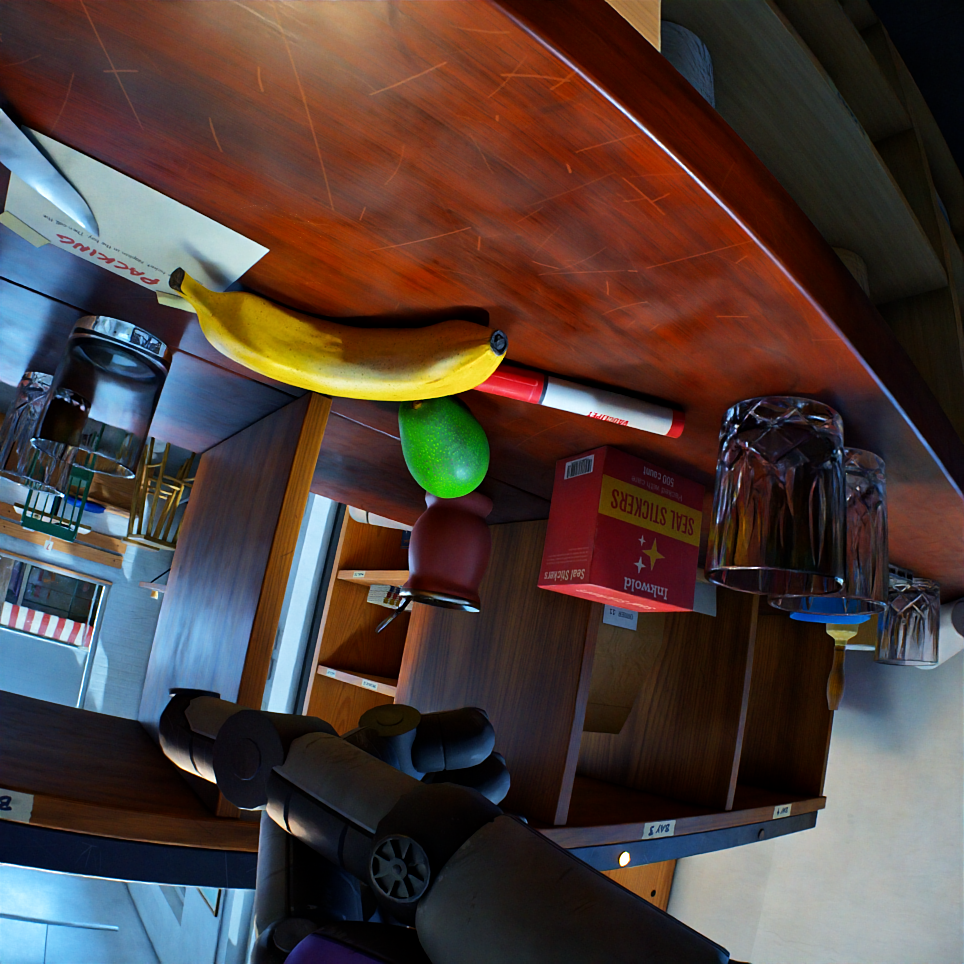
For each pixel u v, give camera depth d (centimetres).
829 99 44.3
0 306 40.3
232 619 45.1
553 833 54.3
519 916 12.0
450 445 41.0
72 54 18.3
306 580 332.3
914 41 84.5
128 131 22.4
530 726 61.4
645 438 43.8
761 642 107.6
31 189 26.4
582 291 28.9
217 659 45.4
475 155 21.8
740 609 80.7
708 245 23.9
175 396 53.2
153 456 498.1
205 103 20.7
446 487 42.7
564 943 11.3
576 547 45.9
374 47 17.7
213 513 58.0
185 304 36.2
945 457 38.4
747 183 23.0
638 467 47.3
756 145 51.6
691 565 48.5
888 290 65.1
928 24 80.2
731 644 80.0
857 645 83.4
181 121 21.7
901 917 84.5
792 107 46.4
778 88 45.0
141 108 21.1
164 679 56.3
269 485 47.1
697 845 68.0
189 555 61.0
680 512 48.7
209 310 31.7
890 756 98.5
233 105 20.7
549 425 44.9
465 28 16.6
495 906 12.3
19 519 491.6
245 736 17.5
